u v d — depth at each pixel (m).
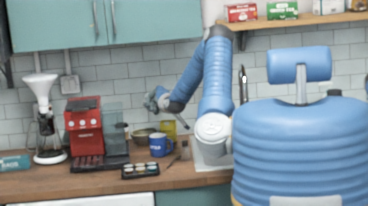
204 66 2.564
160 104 3.000
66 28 2.990
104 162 3.056
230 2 3.320
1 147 3.447
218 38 2.590
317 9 3.220
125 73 3.378
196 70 2.772
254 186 2.195
